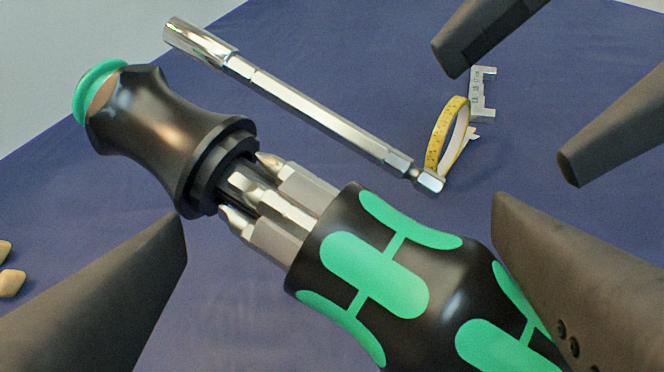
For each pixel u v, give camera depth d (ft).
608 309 0.252
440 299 0.357
